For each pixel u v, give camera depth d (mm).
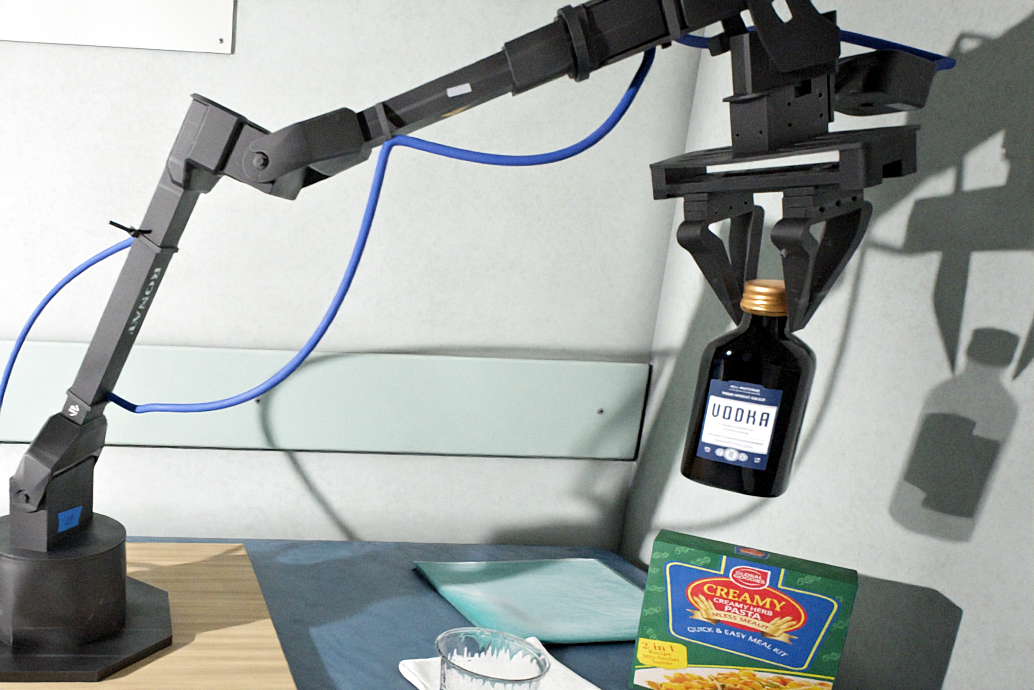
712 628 647
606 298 1004
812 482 770
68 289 966
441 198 966
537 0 923
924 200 667
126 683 633
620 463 1053
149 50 912
